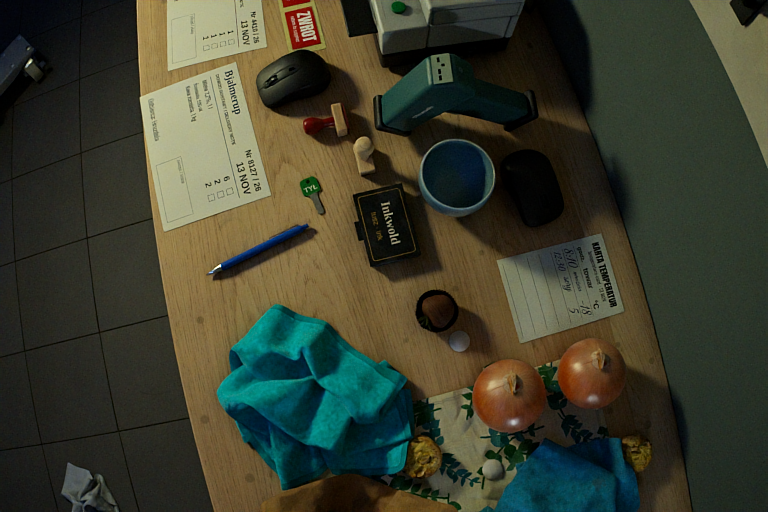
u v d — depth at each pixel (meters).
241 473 0.628
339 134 0.702
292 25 0.745
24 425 1.480
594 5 0.604
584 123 0.723
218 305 0.667
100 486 1.431
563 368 0.611
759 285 0.441
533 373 0.597
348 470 0.628
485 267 0.681
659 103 0.540
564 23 0.698
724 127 0.441
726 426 0.529
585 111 0.722
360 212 0.676
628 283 0.680
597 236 0.690
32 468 1.453
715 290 0.519
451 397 0.649
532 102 0.671
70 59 1.732
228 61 0.734
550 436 0.641
